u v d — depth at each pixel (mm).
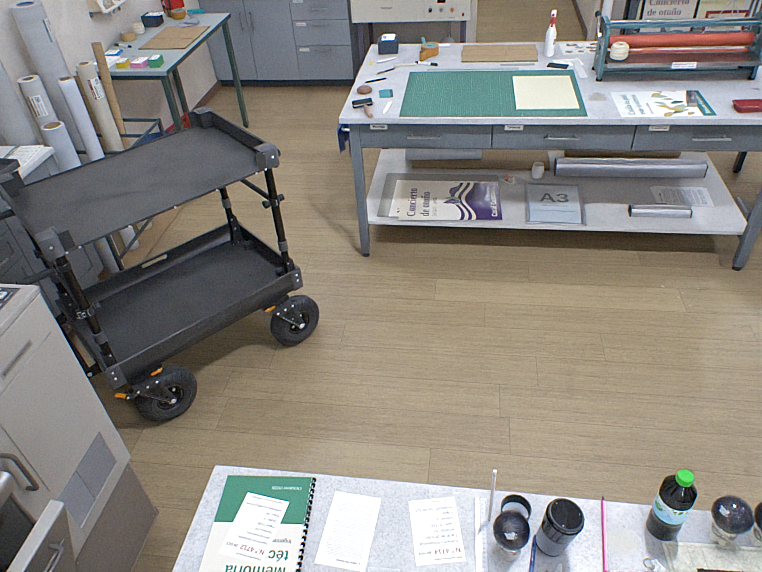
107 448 1849
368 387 2809
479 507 1345
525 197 3580
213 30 4287
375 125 3041
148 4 4539
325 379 2863
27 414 1496
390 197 3661
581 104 2944
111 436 1864
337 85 5691
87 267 3270
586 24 6366
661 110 2845
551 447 2502
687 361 2821
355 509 1360
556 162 3709
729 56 2982
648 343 2923
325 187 4257
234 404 2778
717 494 2302
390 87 3262
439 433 2588
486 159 3949
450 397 2736
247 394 2820
